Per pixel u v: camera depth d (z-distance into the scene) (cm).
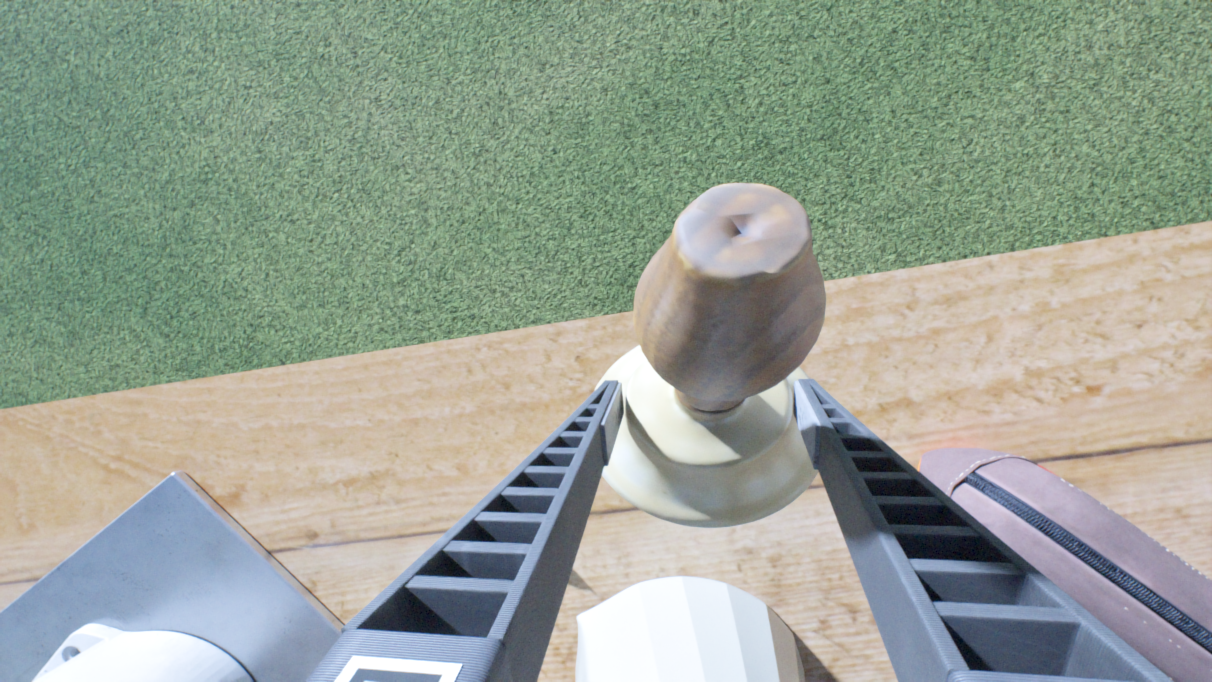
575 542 10.8
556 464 12.2
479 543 9.0
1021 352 33.5
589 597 37.4
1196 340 32.4
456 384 37.3
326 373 38.3
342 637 7.2
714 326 6.3
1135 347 32.8
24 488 41.4
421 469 38.0
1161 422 32.9
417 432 37.9
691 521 18.9
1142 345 32.7
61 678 35.6
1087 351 33.1
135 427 40.1
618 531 36.9
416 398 37.7
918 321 33.9
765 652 31.4
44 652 41.2
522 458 37.2
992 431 33.9
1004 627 6.9
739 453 14.8
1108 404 33.1
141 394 39.9
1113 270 32.6
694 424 14.6
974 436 34.1
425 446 37.9
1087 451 33.4
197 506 39.0
